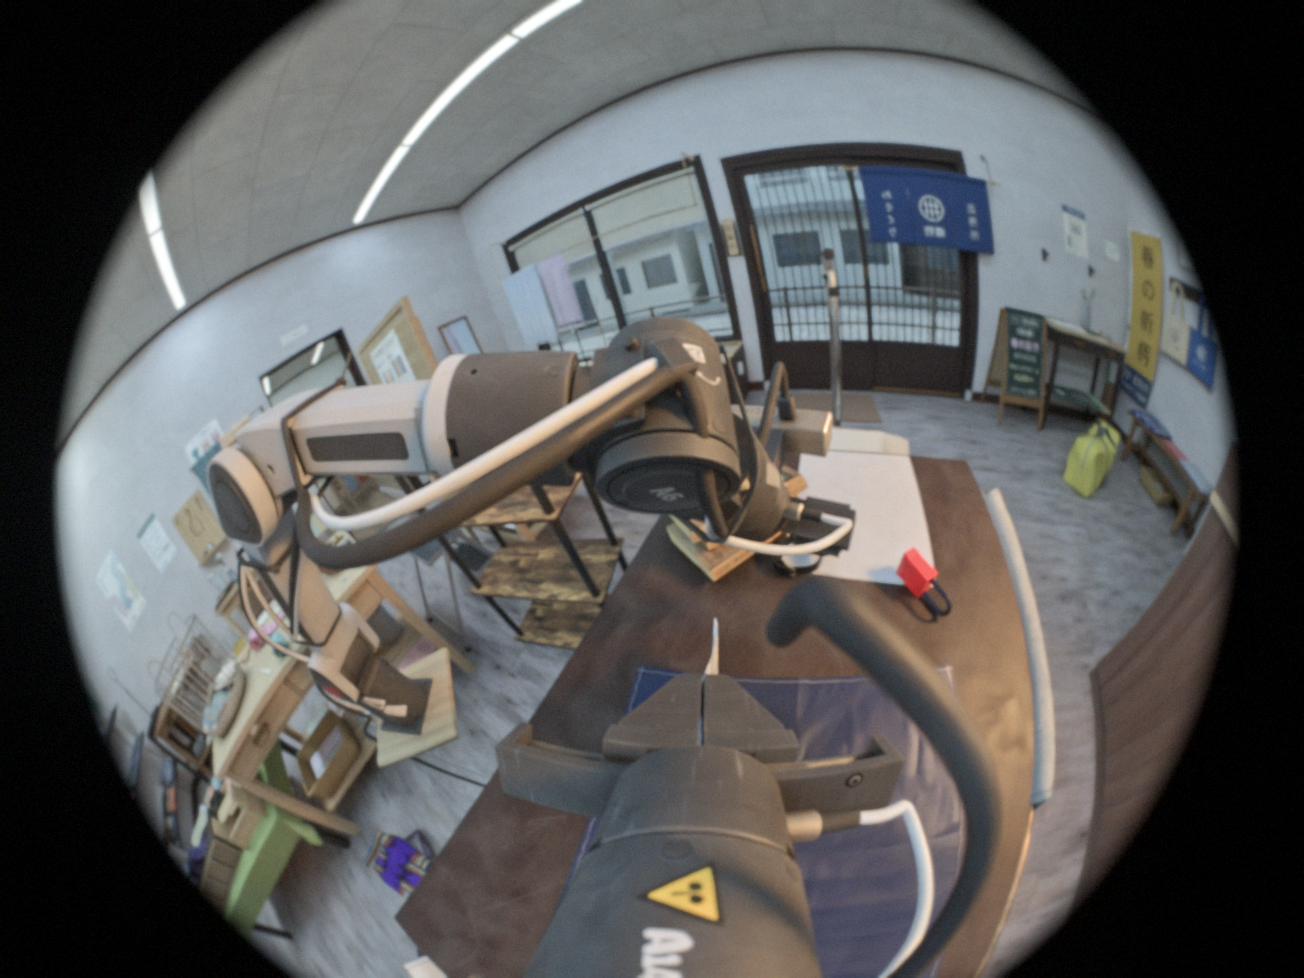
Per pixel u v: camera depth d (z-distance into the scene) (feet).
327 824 1.655
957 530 1.140
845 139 4.062
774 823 0.179
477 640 4.907
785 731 0.331
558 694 1.127
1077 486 2.998
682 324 0.430
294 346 5.714
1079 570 2.199
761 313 8.331
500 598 5.598
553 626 4.676
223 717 1.071
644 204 7.580
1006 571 0.876
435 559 4.383
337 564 0.203
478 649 4.748
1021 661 0.600
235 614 4.376
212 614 3.609
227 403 4.075
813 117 3.974
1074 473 3.039
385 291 7.976
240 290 3.409
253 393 4.822
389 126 2.738
